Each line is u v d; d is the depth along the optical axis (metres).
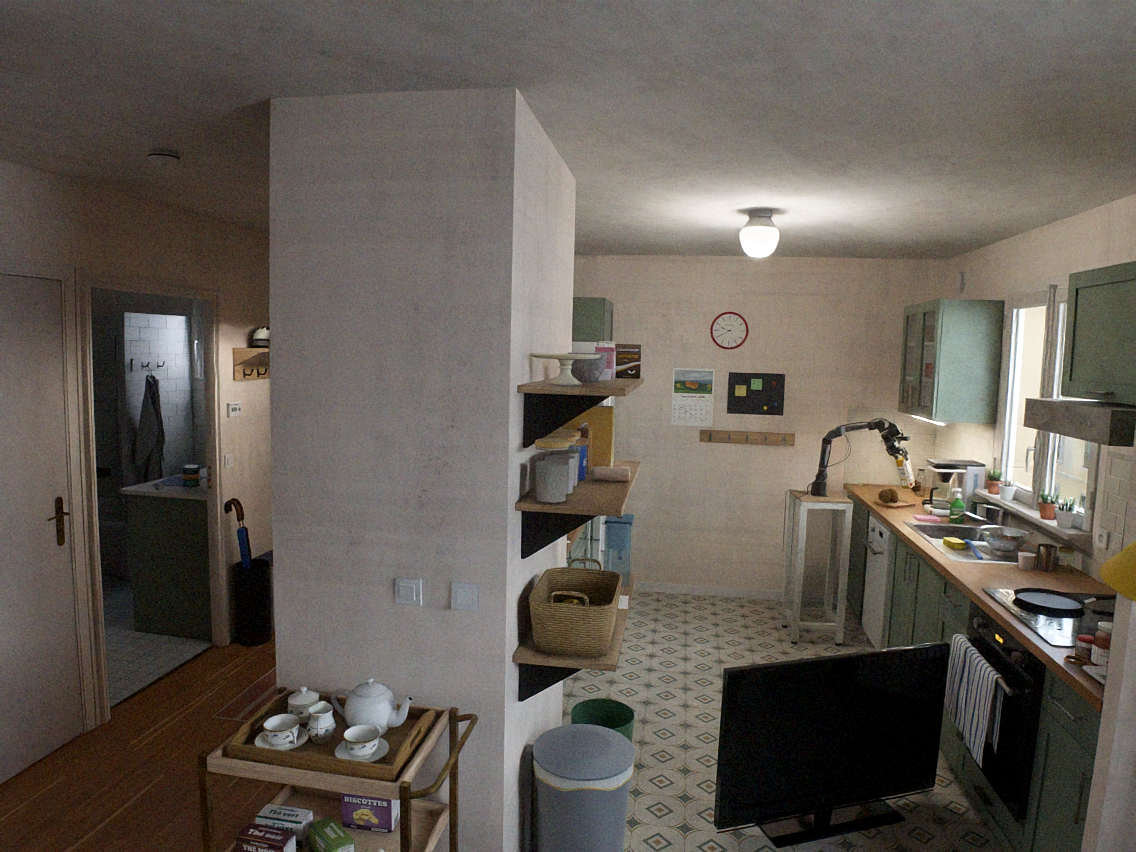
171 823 2.644
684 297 5.295
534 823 2.637
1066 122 2.015
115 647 4.180
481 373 2.012
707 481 5.385
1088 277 2.558
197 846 2.527
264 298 4.595
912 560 3.683
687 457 5.394
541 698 2.681
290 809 1.962
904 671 2.801
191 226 3.863
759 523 5.351
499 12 1.488
